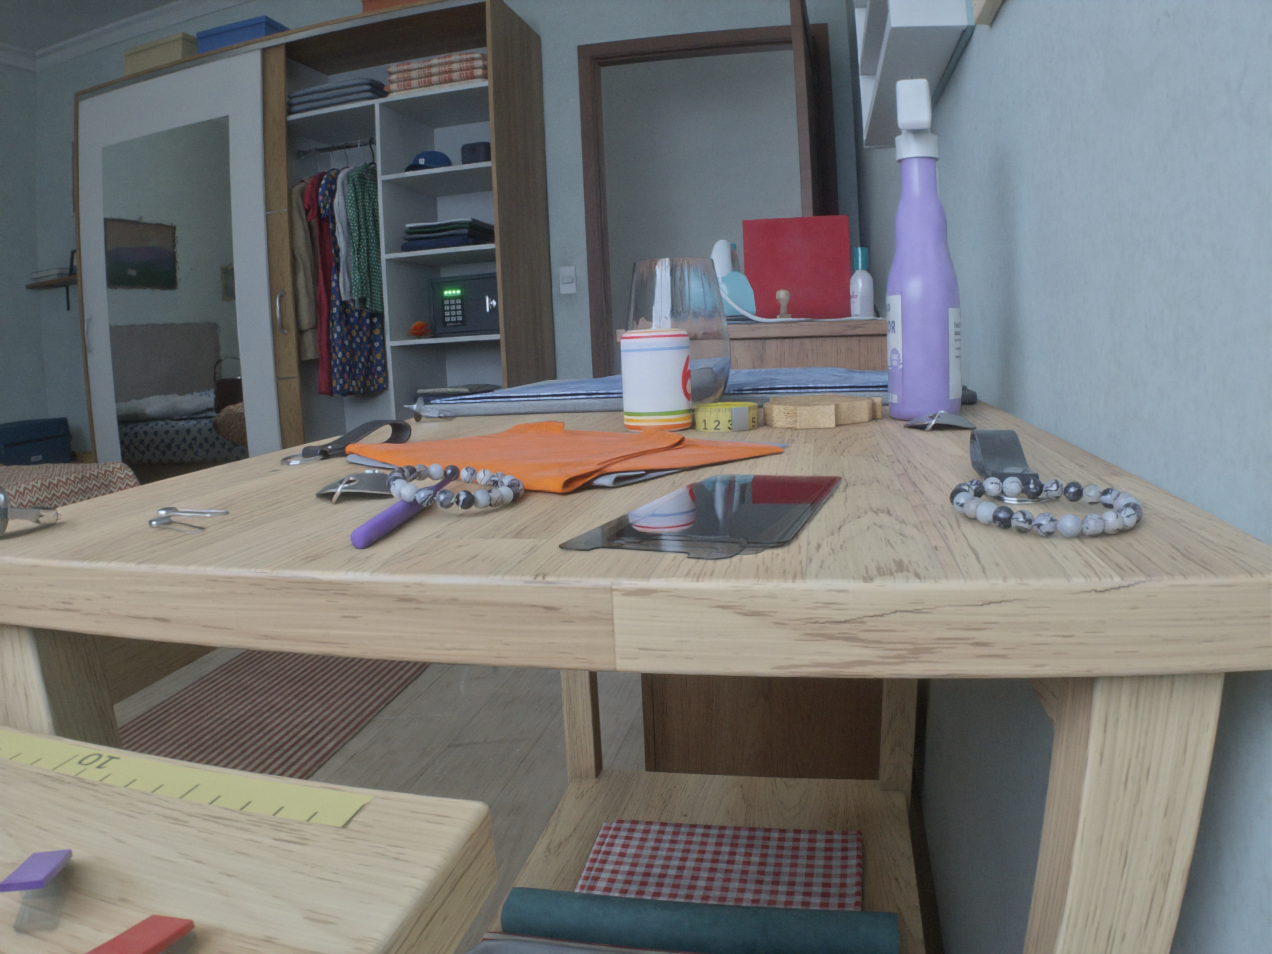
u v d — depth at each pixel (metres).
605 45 3.573
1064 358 0.579
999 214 0.770
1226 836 0.303
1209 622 0.224
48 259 4.403
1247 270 0.295
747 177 5.412
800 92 2.590
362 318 3.763
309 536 0.338
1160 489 0.346
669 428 0.634
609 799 1.250
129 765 0.227
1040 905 0.298
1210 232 0.327
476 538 0.322
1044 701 0.373
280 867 0.181
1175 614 0.226
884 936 0.824
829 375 0.980
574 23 3.594
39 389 4.492
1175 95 0.345
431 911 0.176
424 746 1.923
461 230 3.334
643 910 0.893
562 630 0.266
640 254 5.640
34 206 4.362
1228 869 0.297
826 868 1.033
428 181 3.426
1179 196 0.356
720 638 0.256
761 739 1.434
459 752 1.891
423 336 3.710
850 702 1.391
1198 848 0.330
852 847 1.070
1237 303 0.307
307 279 3.554
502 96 3.182
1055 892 0.279
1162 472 0.400
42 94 4.252
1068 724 0.282
